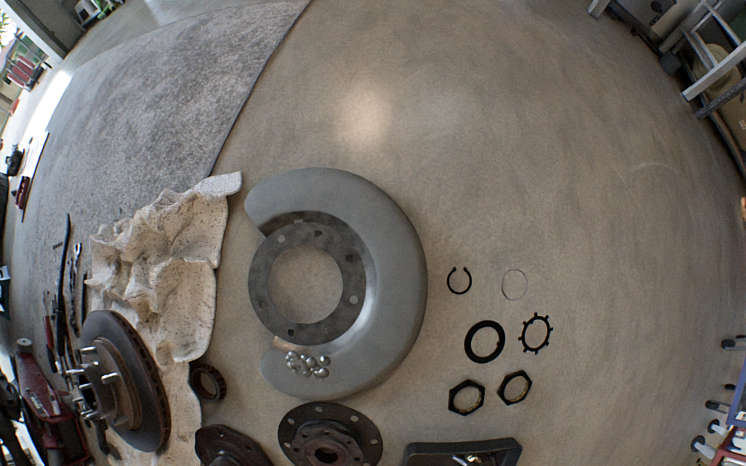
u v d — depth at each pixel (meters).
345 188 0.330
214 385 0.296
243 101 0.386
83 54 0.548
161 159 0.366
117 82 0.429
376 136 0.376
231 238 0.343
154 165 0.364
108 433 0.227
